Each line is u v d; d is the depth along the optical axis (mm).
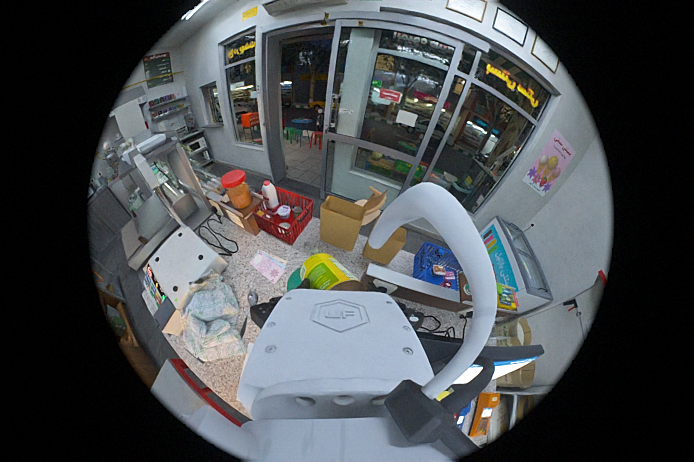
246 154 2148
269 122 1605
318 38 983
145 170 164
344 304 100
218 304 331
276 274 505
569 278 454
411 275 810
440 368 51
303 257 582
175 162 490
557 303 482
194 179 482
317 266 211
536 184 899
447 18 390
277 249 583
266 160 2104
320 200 2190
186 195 525
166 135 338
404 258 890
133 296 524
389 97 1026
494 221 1343
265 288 461
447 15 369
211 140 2170
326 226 763
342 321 78
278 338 55
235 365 254
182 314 241
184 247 378
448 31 452
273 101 1465
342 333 65
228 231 585
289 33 781
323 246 862
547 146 623
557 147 550
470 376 130
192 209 585
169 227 457
